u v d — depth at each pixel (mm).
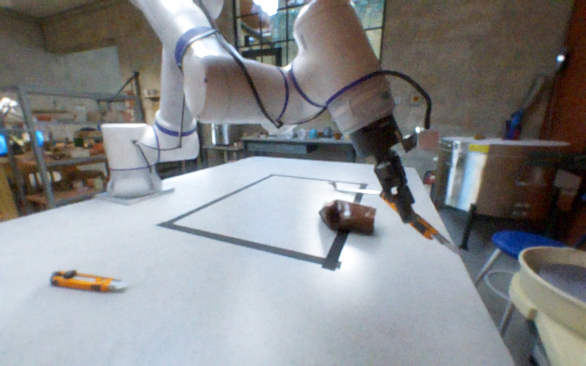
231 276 477
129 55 4313
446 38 2511
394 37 2688
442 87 2624
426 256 548
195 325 362
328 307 398
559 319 709
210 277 474
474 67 2478
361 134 355
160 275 479
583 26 1987
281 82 374
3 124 1712
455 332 351
